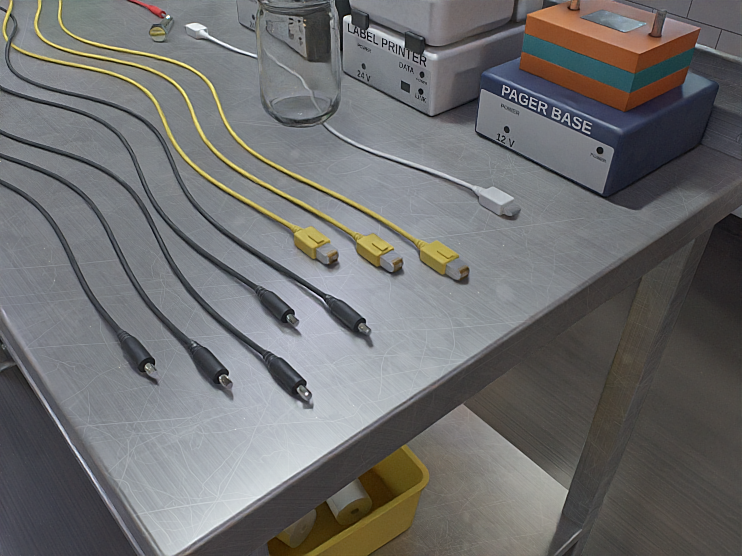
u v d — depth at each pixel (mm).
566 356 1635
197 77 748
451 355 435
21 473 1365
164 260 504
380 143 643
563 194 581
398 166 612
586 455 962
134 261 502
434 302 473
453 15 633
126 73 753
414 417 418
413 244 524
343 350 437
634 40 553
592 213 560
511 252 518
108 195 568
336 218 548
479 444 1156
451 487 1091
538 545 1019
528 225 545
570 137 575
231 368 424
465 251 518
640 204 571
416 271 499
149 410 398
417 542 1019
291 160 616
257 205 551
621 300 1793
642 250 530
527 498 1079
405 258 510
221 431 387
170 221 535
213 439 383
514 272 500
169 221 535
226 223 541
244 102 704
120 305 466
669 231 549
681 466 1403
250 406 401
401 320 459
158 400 403
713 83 609
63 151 614
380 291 481
